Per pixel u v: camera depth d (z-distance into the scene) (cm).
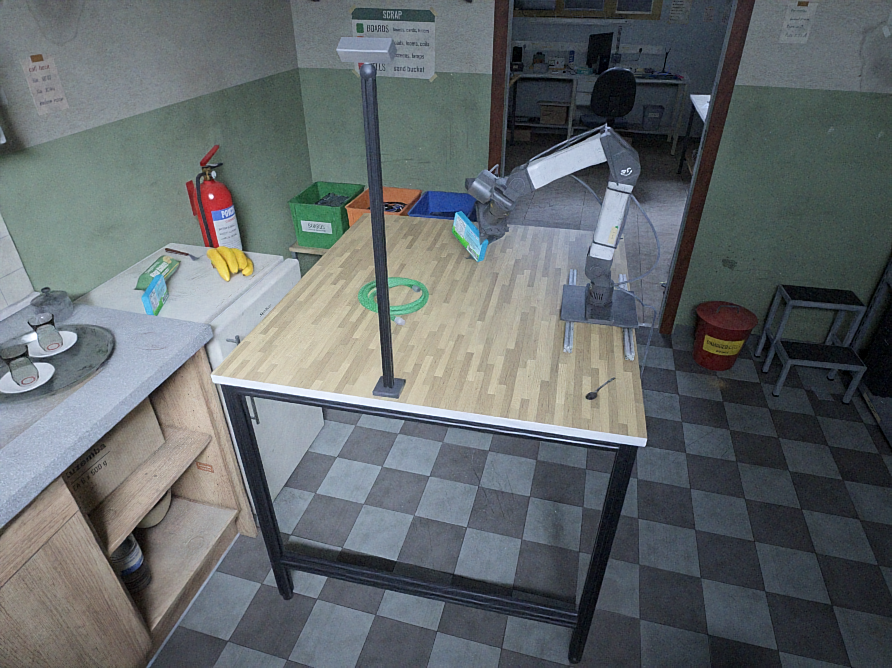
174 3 200.4
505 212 141.1
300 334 143.5
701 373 280.8
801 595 179.2
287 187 295.5
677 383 274.1
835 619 172.1
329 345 139.2
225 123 238.7
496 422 117.3
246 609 176.7
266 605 177.8
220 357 163.8
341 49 86.9
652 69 623.4
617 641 167.5
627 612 175.3
